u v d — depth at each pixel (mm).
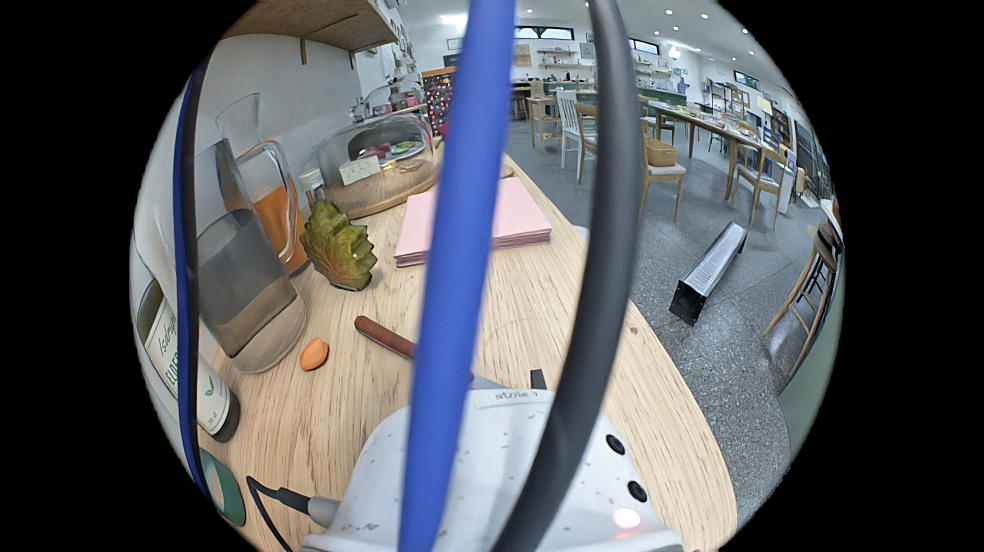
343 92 857
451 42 4850
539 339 217
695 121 2130
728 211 2057
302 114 547
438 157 658
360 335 240
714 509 78
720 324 1168
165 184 133
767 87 2792
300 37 432
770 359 891
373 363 215
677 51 5071
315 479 134
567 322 226
